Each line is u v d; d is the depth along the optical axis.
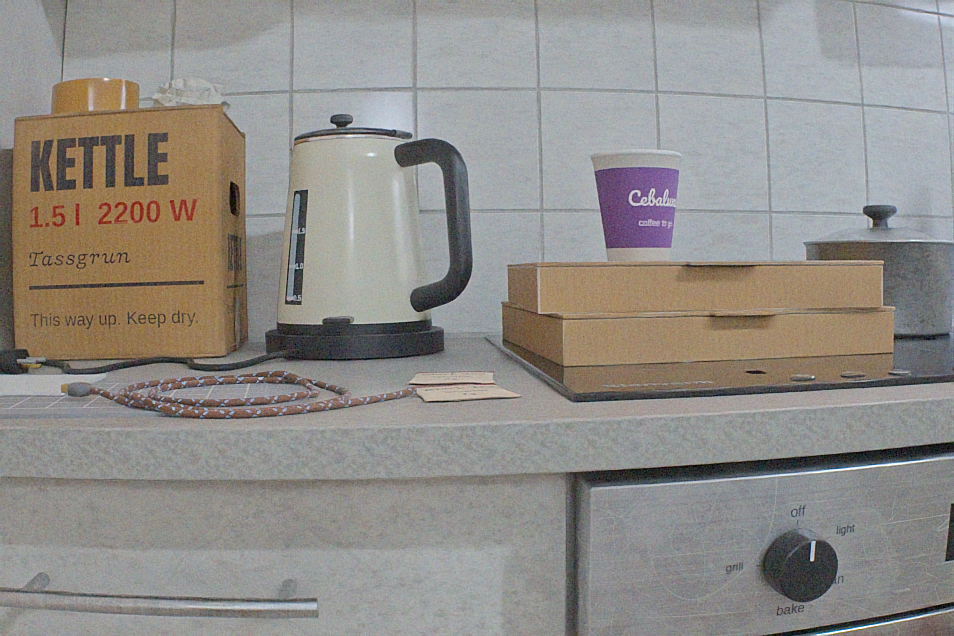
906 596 0.517
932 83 1.141
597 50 1.098
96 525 0.513
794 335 0.722
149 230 0.860
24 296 0.847
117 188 0.854
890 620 0.520
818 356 0.726
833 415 0.507
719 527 0.502
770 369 0.645
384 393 0.609
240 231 1.009
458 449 0.489
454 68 1.084
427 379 0.663
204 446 0.477
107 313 0.859
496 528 0.534
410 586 0.531
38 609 0.512
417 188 1.088
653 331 0.707
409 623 0.532
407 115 1.082
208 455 0.477
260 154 1.070
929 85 1.140
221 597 0.484
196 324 0.870
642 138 1.108
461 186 0.846
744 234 1.126
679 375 0.626
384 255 0.860
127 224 0.857
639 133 1.108
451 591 0.533
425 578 0.532
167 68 1.053
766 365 0.672
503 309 0.982
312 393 0.574
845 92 1.129
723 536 0.503
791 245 1.133
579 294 0.713
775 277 0.718
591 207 1.107
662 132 1.110
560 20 1.092
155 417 0.508
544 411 0.521
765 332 0.719
